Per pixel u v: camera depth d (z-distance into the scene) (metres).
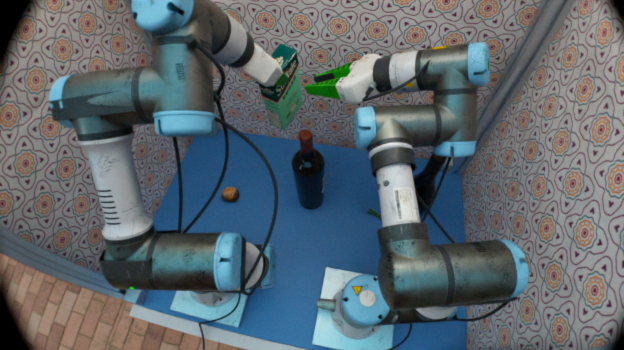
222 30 0.330
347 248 0.798
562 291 0.394
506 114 0.668
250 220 0.844
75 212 0.572
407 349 0.668
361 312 0.513
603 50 0.361
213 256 0.345
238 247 0.380
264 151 0.971
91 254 0.627
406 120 0.406
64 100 0.280
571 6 0.437
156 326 1.488
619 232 0.308
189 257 0.345
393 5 0.557
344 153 0.963
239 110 0.918
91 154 0.307
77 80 0.284
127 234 0.337
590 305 0.332
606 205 0.338
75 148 0.552
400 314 0.529
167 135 0.301
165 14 0.258
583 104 0.406
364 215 0.848
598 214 0.351
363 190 0.891
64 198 0.540
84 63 0.535
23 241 0.421
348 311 0.515
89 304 1.538
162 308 0.718
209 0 0.310
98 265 0.652
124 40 0.628
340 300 0.617
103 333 1.457
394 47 0.636
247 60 0.414
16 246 0.413
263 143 0.988
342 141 0.953
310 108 0.851
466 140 0.412
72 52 0.502
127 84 0.280
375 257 0.785
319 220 0.842
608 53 0.350
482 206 0.730
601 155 0.359
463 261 0.333
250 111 0.912
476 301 0.338
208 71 0.304
